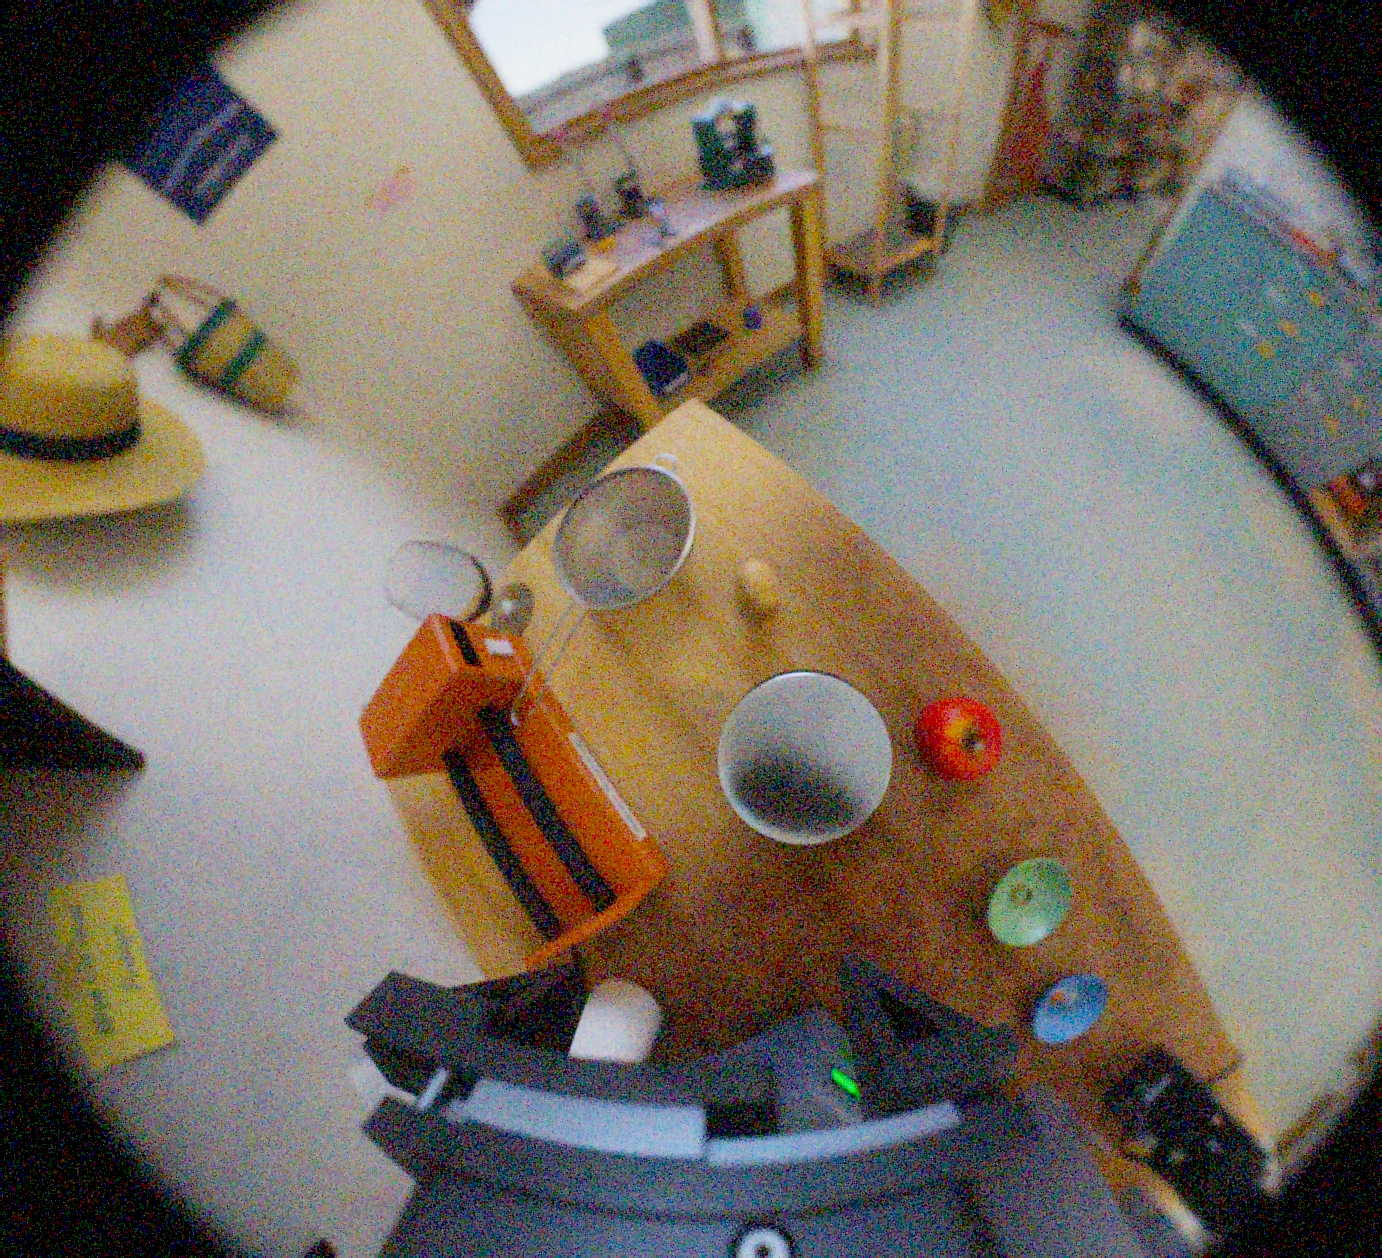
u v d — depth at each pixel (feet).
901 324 4.286
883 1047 0.176
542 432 4.491
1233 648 2.440
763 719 0.665
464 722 1.000
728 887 0.981
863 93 1.850
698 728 1.080
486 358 3.166
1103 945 0.643
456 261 2.114
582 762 1.030
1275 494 2.226
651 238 2.140
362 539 1.912
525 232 2.258
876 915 0.867
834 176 3.030
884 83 1.301
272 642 0.991
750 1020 0.882
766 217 3.350
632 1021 0.817
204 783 0.520
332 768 0.984
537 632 1.277
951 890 0.827
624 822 0.974
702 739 1.072
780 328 3.907
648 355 4.039
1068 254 3.672
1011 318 3.851
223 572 0.862
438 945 0.884
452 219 1.758
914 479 3.917
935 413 3.964
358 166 0.896
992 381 3.818
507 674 1.018
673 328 4.328
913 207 3.622
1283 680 2.046
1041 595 3.358
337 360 2.057
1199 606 2.685
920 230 3.945
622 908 0.769
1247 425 2.284
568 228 2.451
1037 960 0.703
